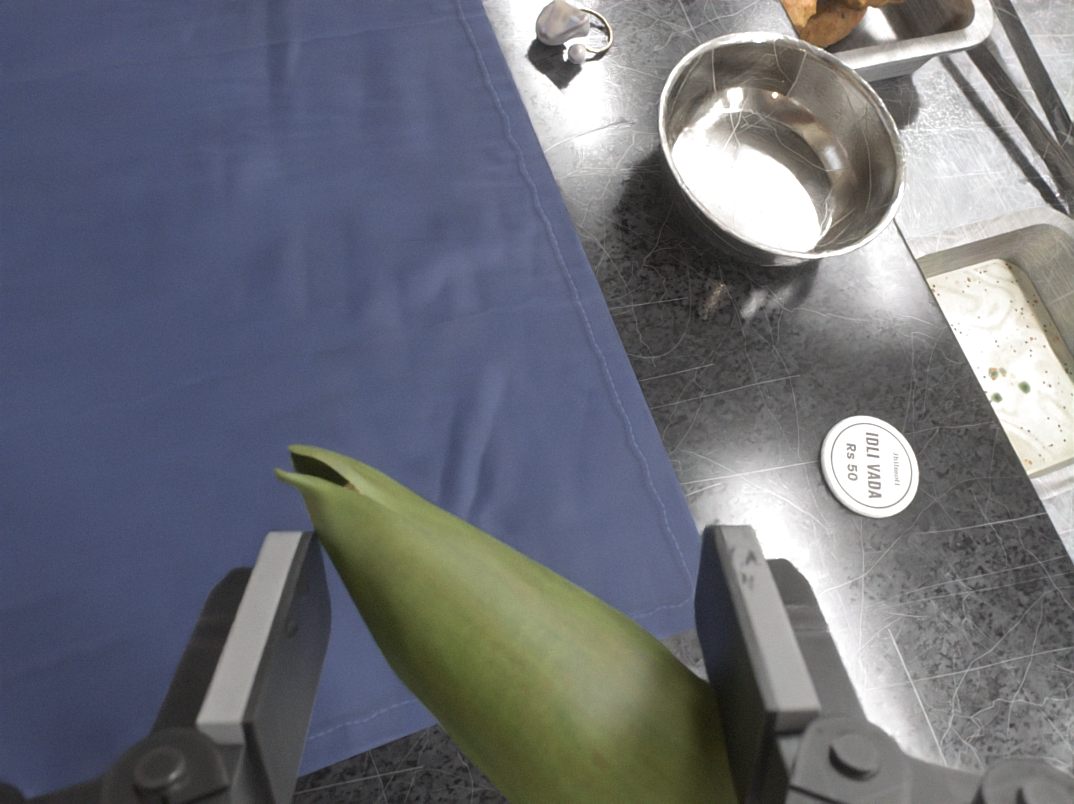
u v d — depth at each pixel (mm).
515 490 281
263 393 275
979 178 569
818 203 343
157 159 294
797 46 331
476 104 327
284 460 269
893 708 283
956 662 292
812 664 112
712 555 128
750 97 348
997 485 318
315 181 303
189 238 287
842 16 560
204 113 303
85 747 234
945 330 337
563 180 324
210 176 296
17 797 90
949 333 337
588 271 312
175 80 305
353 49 324
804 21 522
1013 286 597
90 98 296
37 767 230
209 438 267
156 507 257
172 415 267
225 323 280
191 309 279
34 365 264
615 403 298
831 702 107
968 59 603
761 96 348
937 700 287
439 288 299
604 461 290
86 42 303
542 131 330
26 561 246
